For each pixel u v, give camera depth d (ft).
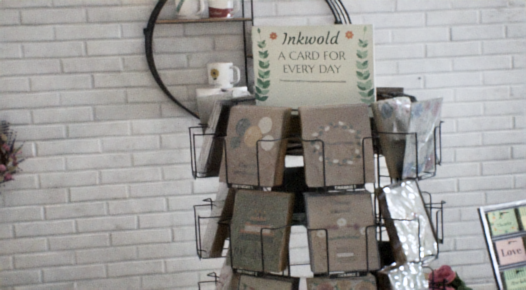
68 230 11.962
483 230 8.090
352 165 6.591
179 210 12.165
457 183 12.719
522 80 12.660
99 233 12.041
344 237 6.698
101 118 11.840
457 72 12.509
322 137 6.594
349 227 6.713
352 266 6.674
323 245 6.672
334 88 7.128
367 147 6.622
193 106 11.999
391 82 12.371
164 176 12.066
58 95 11.718
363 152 6.517
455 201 12.744
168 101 11.947
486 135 12.685
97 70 11.746
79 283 12.090
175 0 11.542
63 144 11.808
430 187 12.653
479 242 12.877
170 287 12.282
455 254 12.847
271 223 6.774
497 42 12.529
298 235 12.458
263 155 6.671
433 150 6.967
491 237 8.097
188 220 12.193
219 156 7.003
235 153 6.794
